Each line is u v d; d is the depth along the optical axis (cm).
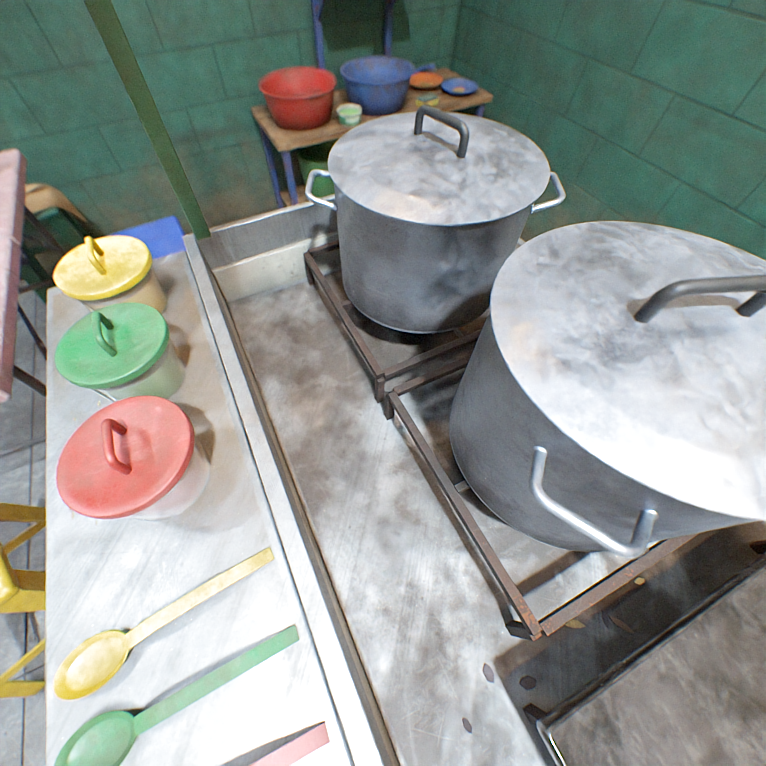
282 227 65.7
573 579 45.1
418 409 58.5
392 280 48.5
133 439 33.8
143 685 30.4
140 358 38.8
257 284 72.2
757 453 21.5
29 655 88.9
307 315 70.1
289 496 38.2
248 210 216.1
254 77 168.4
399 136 47.0
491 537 47.8
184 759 28.0
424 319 53.4
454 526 48.7
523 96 169.3
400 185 41.6
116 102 154.5
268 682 30.4
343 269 57.4
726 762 30.3
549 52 150.9
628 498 24.6
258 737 28.6
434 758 36.6
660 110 124.4
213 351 49.8
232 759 28.0
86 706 29.8
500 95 180.5
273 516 35.5
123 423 34.7
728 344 25.0
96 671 30.9
